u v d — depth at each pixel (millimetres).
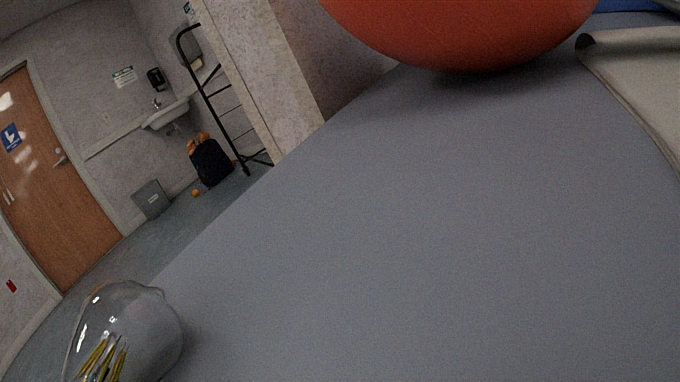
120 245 2257
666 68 161
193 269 224
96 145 2173
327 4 309
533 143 180
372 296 132
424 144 251
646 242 80
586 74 238
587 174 131
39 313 1520
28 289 1482
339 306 135
